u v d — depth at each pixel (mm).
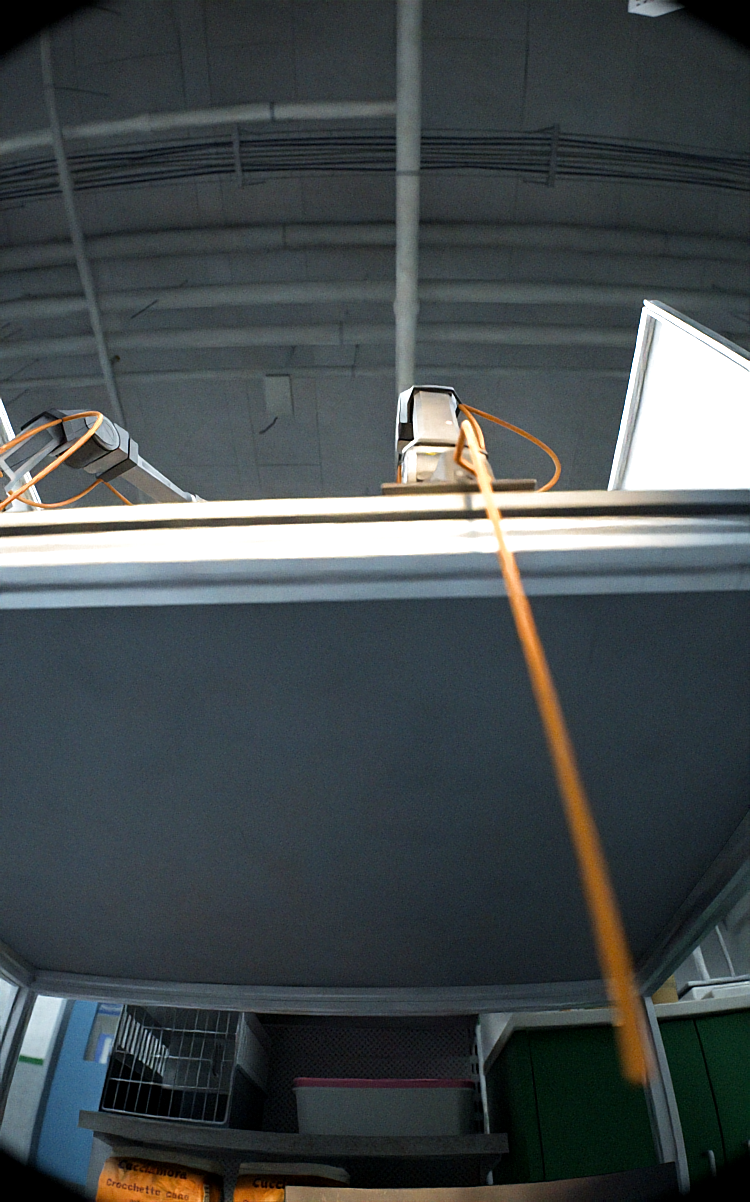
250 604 494
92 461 889
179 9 2521
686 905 855
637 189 3087
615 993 137
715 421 851
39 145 2462
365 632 513
